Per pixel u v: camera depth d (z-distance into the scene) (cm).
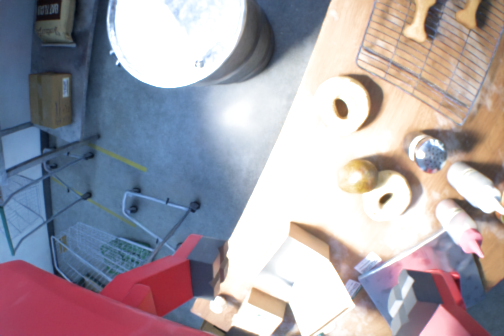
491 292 83.9
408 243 43.8
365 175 37.7
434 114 30.1
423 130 32.8
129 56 75.0
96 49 153.0
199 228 187.6
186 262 8.2
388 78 32.6
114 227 236.0
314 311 52.0
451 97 26.5
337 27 33.0
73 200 248.5
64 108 156.1
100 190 220.9
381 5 26.2
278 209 58.5
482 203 22.5
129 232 228.8
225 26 57.0
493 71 18.7
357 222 49.2
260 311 67.9
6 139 181.2
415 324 5.0
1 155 116.6
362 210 47.4
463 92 24.5
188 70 68.9
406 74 30.1
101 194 222.8
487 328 90.4
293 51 101.7
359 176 38.5
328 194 50.3
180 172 172.2
